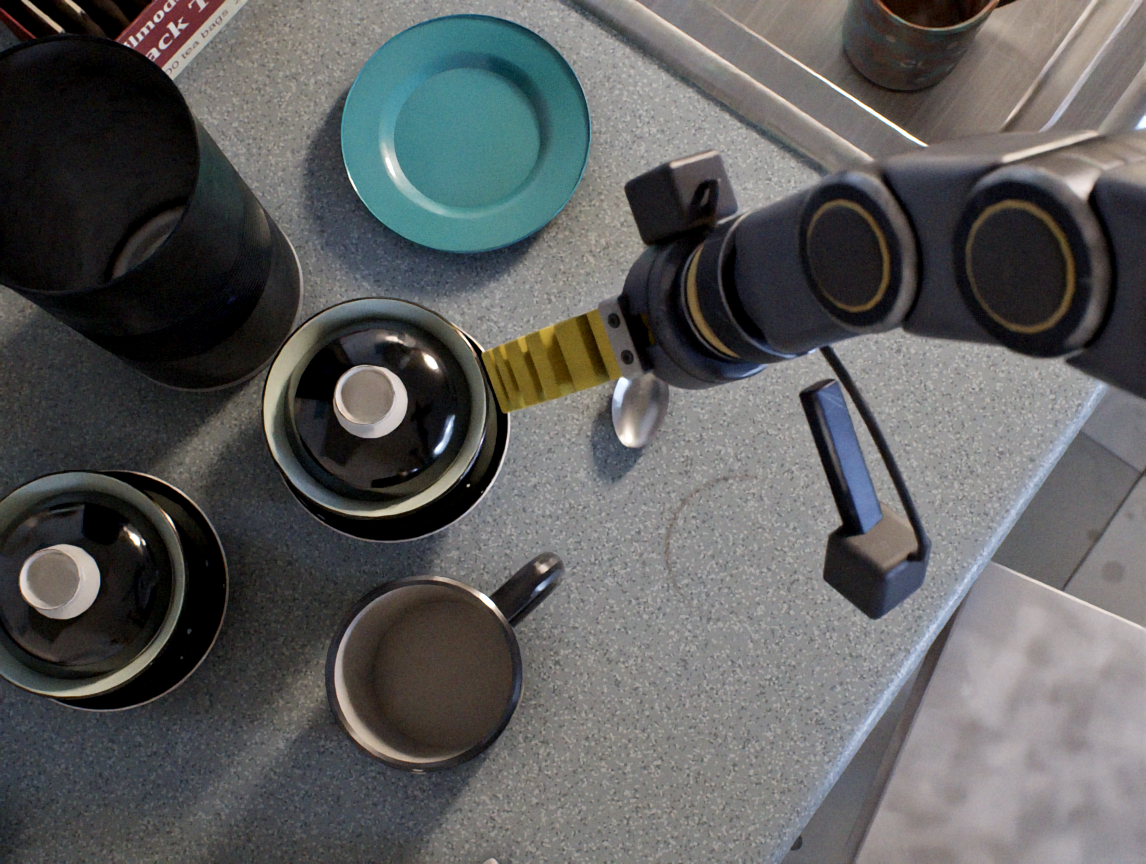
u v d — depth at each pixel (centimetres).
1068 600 84.2
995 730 83.3
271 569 75.7
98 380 77.2
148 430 76.8
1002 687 83.6
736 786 73.7
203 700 74.8
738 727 74.1
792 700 74.2
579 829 73.5
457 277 77.6
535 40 78.1
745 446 76.0
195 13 76.6
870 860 82.5
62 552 65.9
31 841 74.0
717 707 74.2
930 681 83.9
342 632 65.6
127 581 67.7
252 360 75.0
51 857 73.9
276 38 79.7
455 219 77.1
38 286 67.3
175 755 74.4
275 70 79.4
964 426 75.9
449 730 73.6
